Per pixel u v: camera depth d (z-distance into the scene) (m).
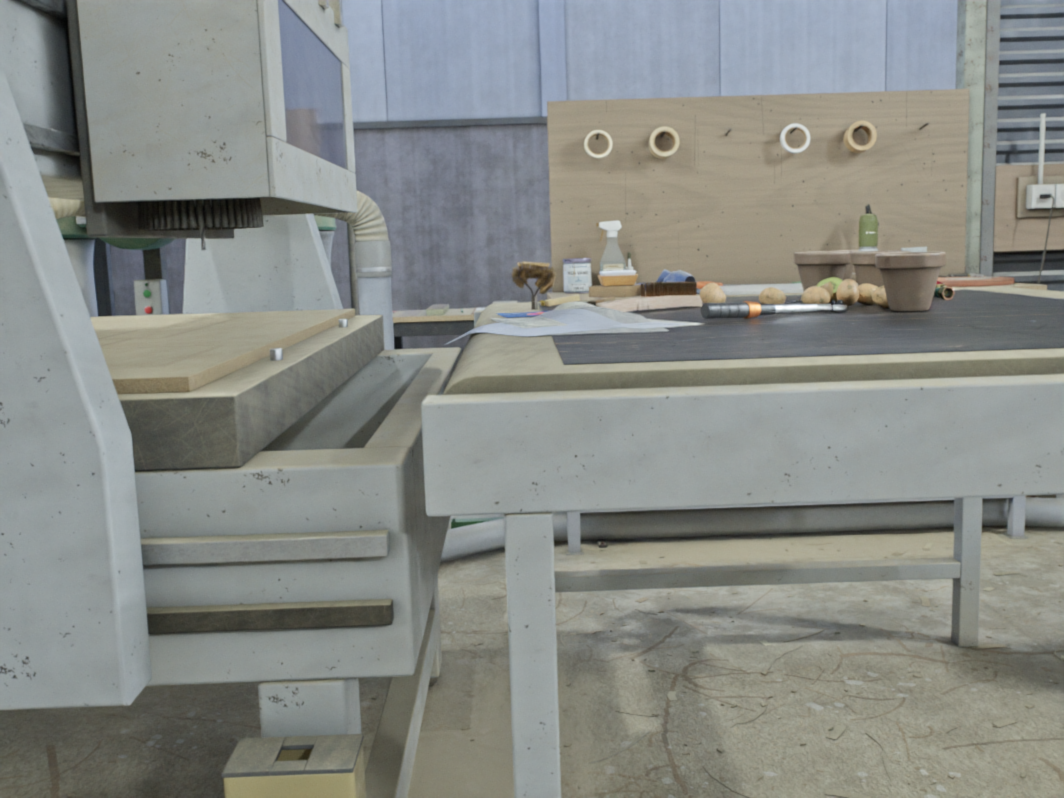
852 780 2.018
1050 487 1.092
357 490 1.171
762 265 3.968
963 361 1.133
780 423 1.077
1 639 1.063
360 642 1.195
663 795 1.985
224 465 1.164
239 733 2.296
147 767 2.157
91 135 1.238
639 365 1.168
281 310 2.494
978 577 2.619
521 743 1.121
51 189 1.457
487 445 1.075
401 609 1.191
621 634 2.803
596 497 1.085
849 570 2.610
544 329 1.668
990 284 3.448
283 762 1.138
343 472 1.168
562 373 1.127
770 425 1.077
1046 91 4.023
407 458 1.210
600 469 1.081
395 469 1.168
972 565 2.614
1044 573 3.189
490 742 2.217
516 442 1.075
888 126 3.905
